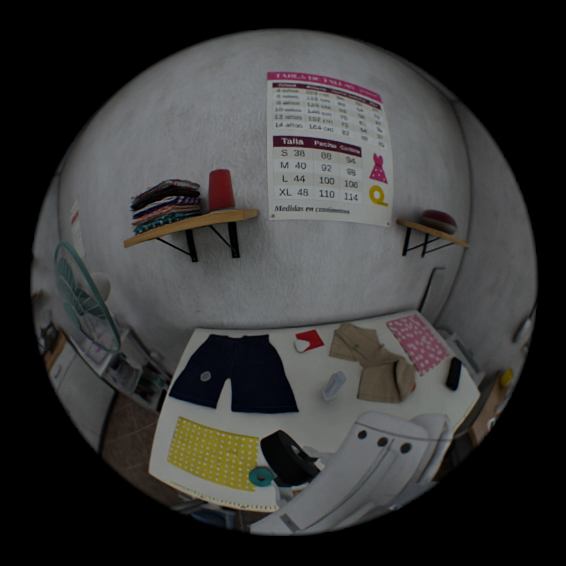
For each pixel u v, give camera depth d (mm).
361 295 532
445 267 498
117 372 428
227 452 160
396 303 576
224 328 574
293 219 387
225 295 495
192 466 91
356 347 441
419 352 356
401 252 449
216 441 182
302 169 318
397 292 543
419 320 501
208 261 430
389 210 372
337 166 312
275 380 363
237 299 505
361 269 476
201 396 292
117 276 411
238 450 171
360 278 494
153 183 275
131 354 306
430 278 524
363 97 152
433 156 224
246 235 402
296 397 318
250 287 485
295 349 474
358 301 545
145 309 512
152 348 678
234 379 361
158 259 406
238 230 393
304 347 470
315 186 343
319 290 507
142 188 271
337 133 255
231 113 206
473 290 382
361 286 511
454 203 315
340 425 228
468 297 426
